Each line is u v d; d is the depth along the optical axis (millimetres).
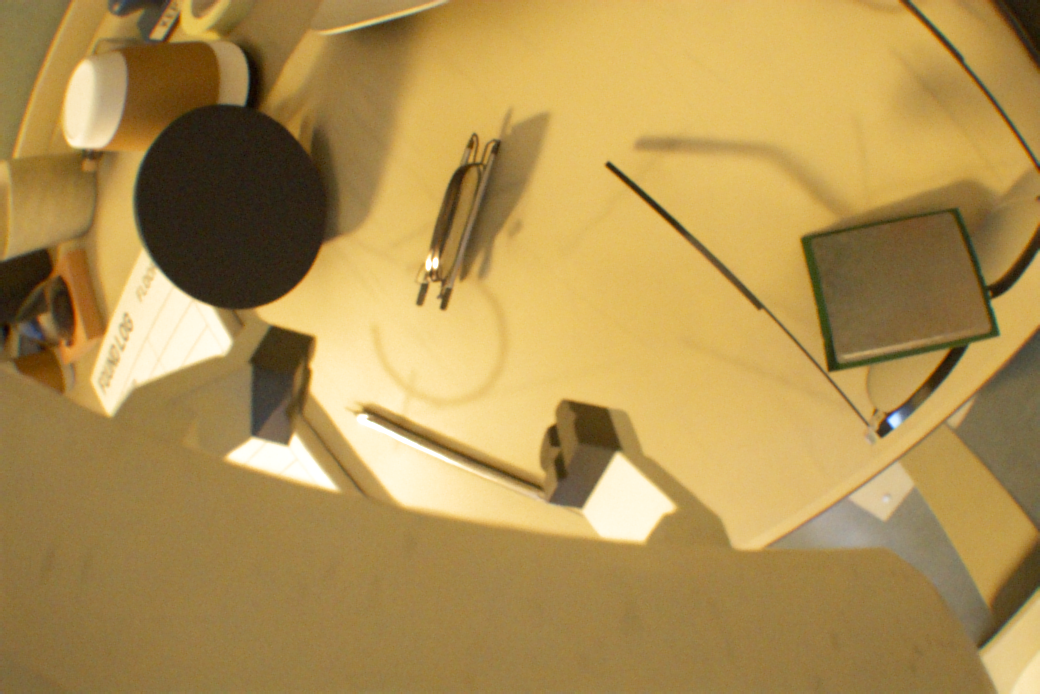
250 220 195
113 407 319
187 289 181
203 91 186
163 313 269
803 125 174
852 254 169
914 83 152
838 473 208
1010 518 365
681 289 206
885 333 154
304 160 207
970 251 143
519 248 218
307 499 54
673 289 207
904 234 159
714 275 201
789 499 218
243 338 87
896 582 72
